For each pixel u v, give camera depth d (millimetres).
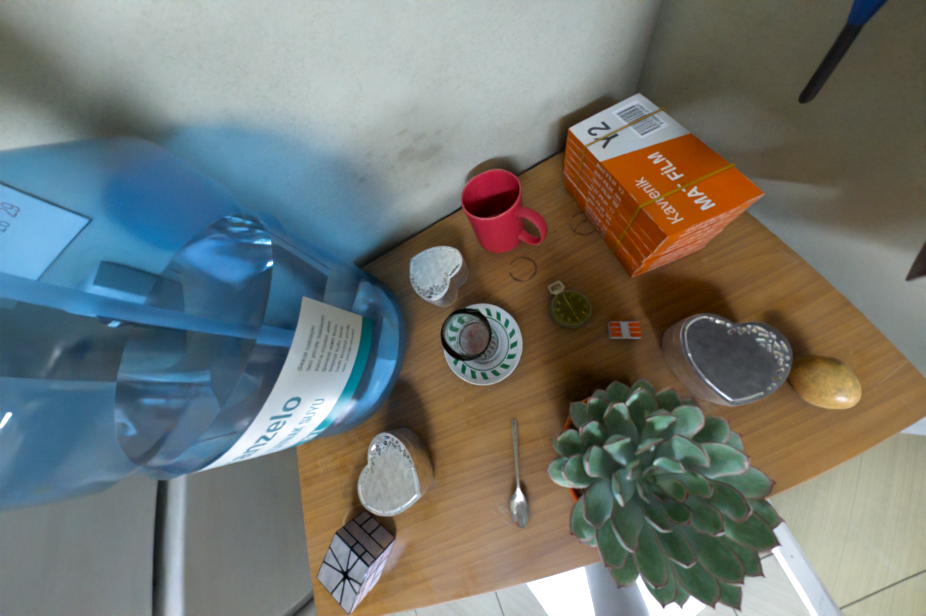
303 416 218
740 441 151
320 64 222
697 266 285
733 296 262
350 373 253
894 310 204
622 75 345
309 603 376
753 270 263
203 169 255
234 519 350
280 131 255
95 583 226
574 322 302
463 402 326
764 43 211
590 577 568
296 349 193
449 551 271
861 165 188
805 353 223
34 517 213
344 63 228
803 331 229
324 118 261
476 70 275
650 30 301
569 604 677
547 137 395
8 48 137
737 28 224
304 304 204
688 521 132
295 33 198
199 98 208
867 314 227
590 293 318
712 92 278
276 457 453
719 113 282
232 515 351
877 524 507
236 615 292
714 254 283
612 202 273
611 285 313
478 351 331
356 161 315
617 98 377
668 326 276
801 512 580
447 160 364
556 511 252
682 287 284
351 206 370
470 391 328
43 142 183
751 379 201
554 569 235
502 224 311
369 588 262
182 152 235
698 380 218
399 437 296
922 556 450
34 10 131
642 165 243
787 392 219
